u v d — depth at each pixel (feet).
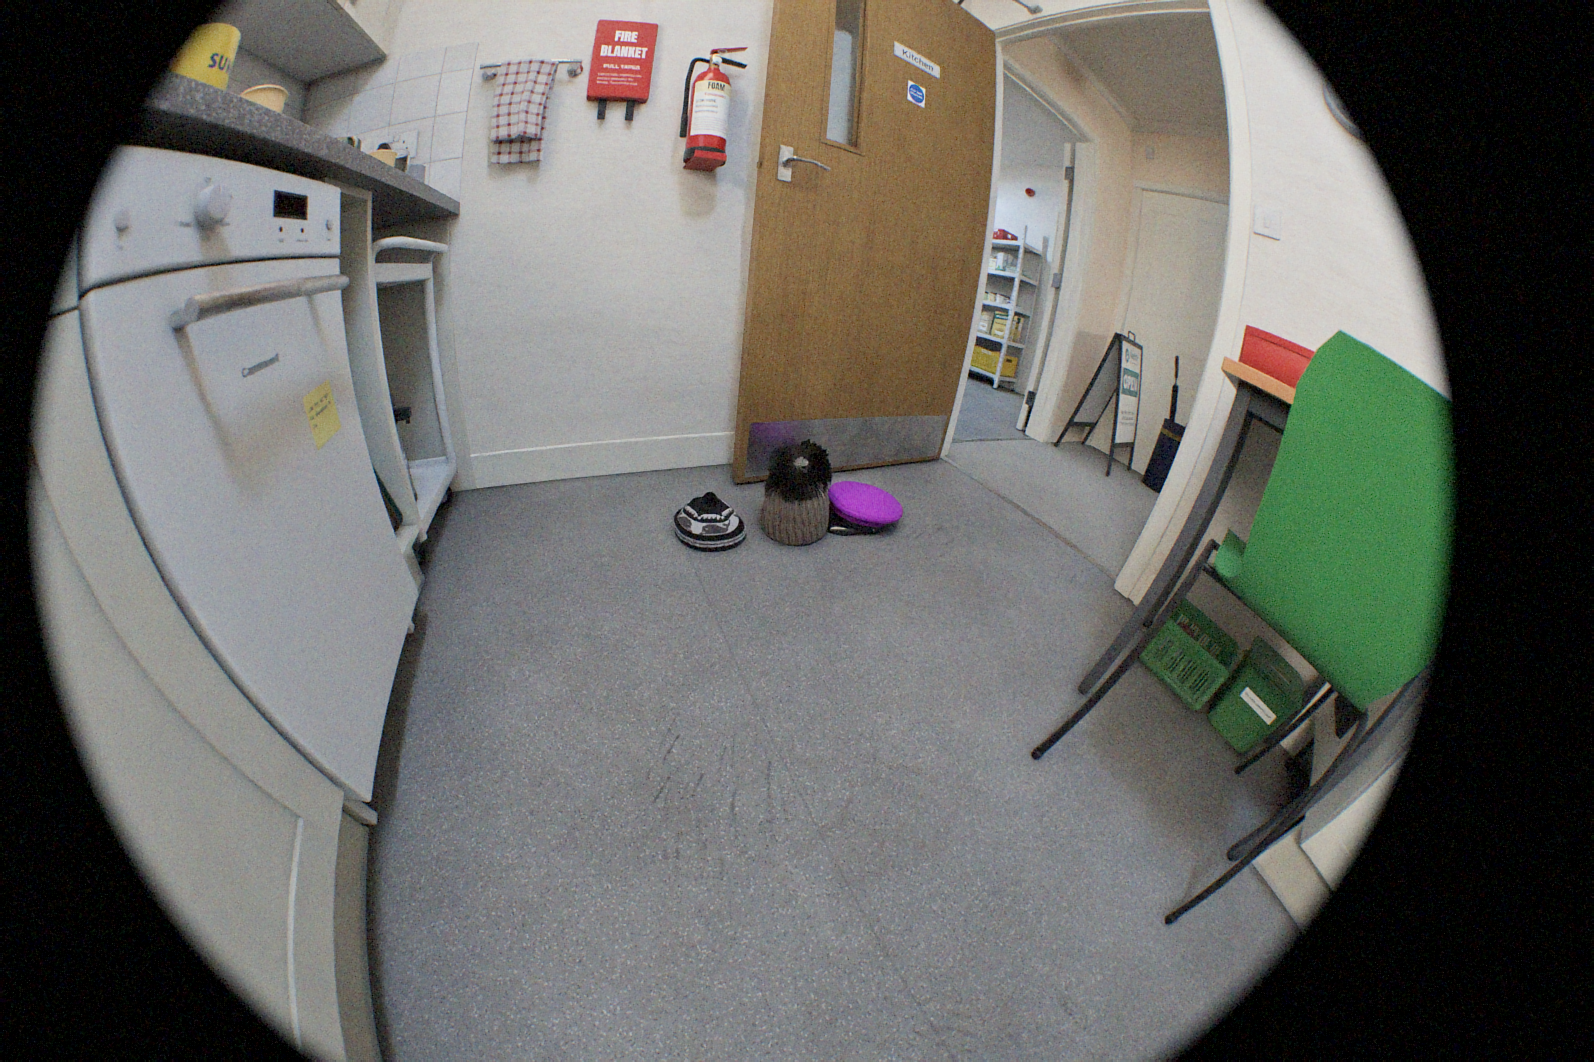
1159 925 0.578
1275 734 1.094
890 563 3.521
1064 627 2.783
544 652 2.367
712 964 0.953
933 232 3.930
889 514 3.746
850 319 4.105
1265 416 0.976
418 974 0.551
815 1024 0.695
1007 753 1.854
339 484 1.368
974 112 3.243
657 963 0.931
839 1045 0.592
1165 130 3.531
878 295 4.086
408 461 3.440
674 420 4.588
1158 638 2.189
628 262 3.593
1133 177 4.889
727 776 1.807
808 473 3.370
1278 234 0.976
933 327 4.582
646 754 1.871
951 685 2.352
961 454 6.143
